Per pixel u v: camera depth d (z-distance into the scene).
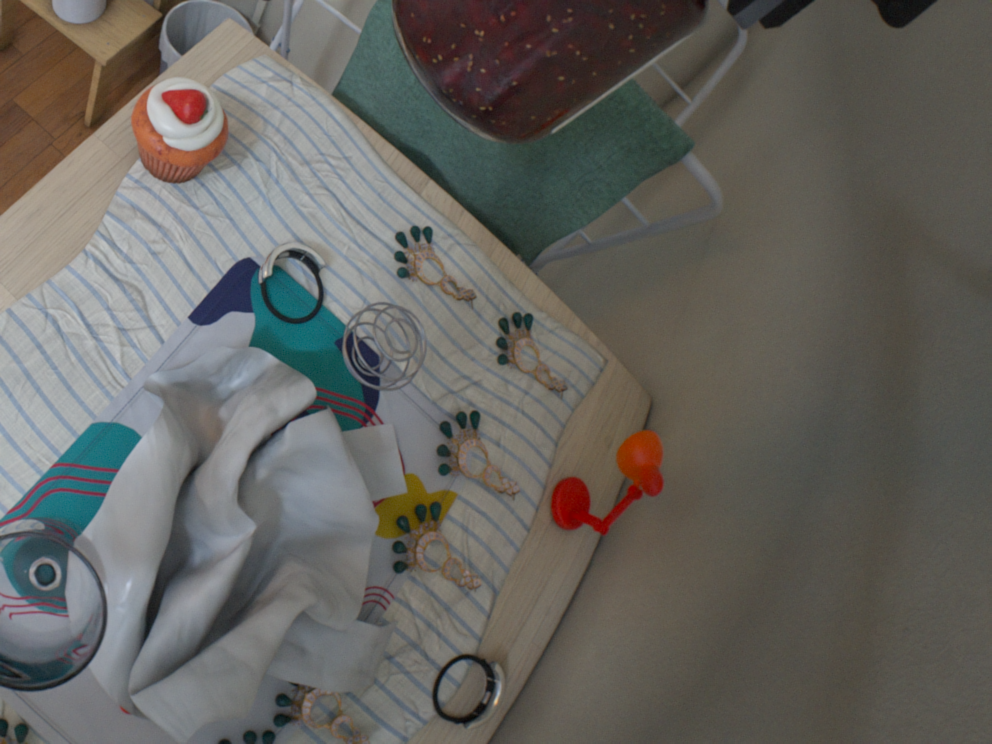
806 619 0.143
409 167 0.520
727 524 0.260
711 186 0.395
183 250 0.472
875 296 0.203
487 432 0.422
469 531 0.390
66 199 0.486
